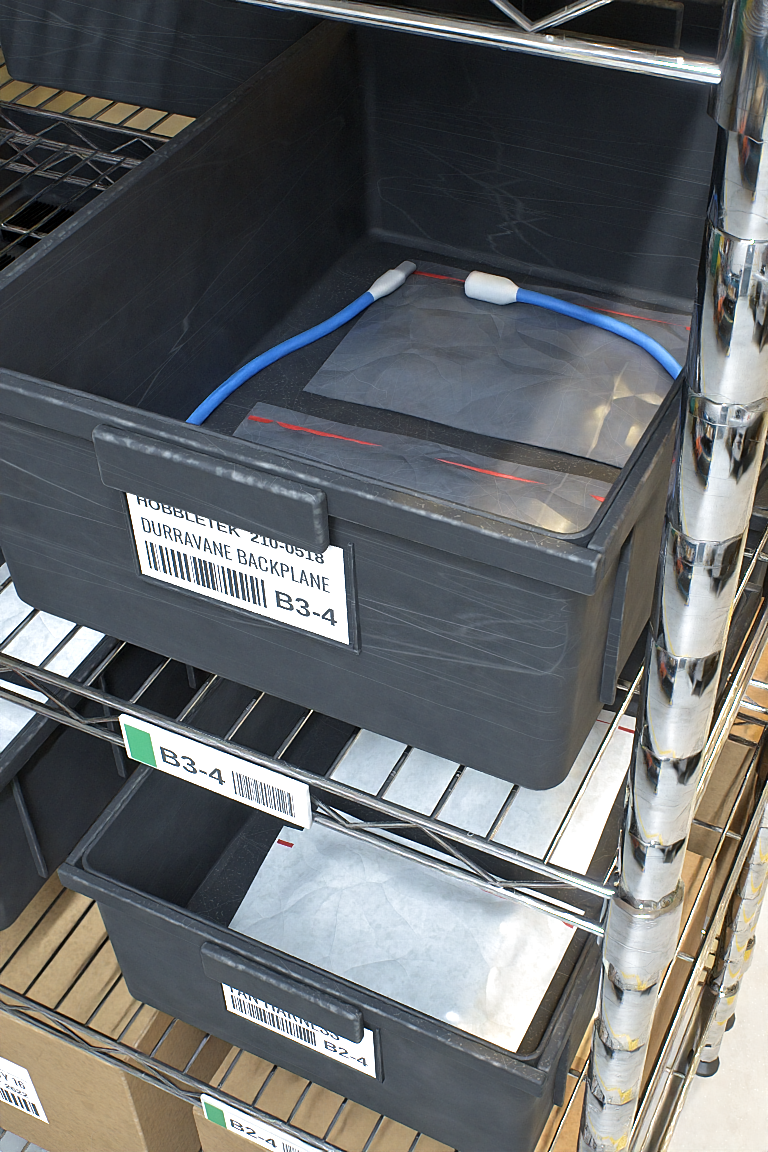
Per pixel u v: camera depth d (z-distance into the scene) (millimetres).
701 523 417
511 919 924
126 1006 1050
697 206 812
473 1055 736
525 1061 735
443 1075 787
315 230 857
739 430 392
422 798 1033
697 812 1277
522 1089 735
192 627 627
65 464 590
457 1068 773
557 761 577
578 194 842
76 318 668
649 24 837
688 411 397
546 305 823
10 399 564
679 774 494
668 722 477
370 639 573
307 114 811
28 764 923
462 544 499
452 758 601
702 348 381
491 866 995
